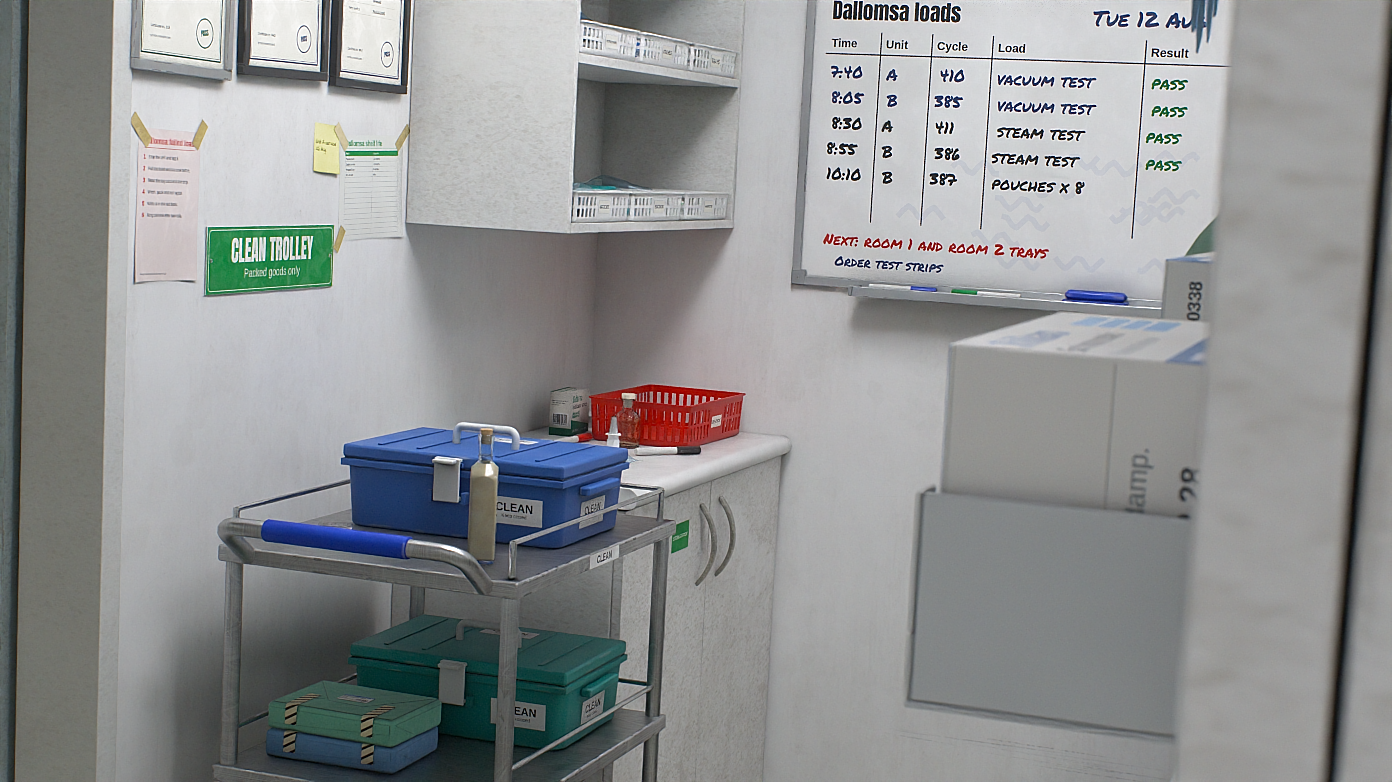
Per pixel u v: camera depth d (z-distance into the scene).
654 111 4.283
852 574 4.241
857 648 4.250
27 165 2.828
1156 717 0.588
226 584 2.980
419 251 3.638
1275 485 0.252
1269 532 0.253
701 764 3.956
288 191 3.220
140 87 2.843
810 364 4.237
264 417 3.211
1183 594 0.583
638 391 4.250
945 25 4.075
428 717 3.079
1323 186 0.247
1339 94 0.246
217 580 3.126
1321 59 0.246
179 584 3.033
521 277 4.039
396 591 3.643
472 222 3.536
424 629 3.363
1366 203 0.246
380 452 3.133
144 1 2.822
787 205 4.227
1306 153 0.248
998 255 4.075
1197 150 3.928
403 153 3.554
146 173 2.871
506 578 2.838
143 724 2.978
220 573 3.132
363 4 3.370
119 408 2.847
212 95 3.006
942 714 4.199
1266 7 0.248
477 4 3.500
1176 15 3.922
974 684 0.606
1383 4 0.244
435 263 3.698
